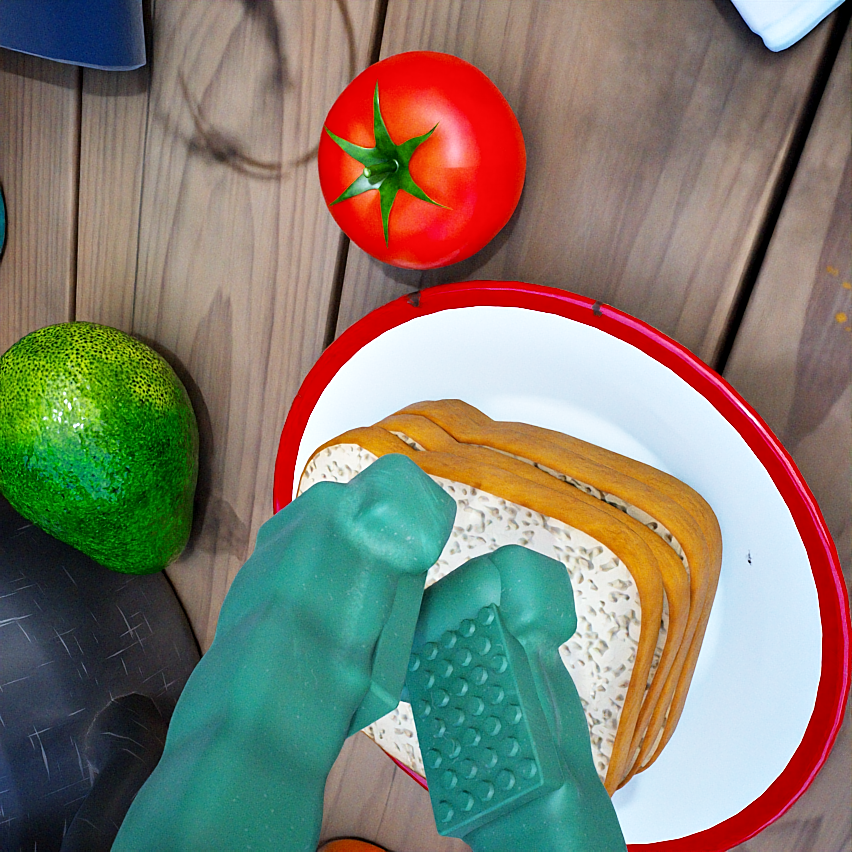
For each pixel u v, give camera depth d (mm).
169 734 128
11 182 432
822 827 318
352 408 351
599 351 293
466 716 163
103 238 412
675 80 272
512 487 275
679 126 276
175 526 399
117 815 366
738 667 309
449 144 266
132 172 392
